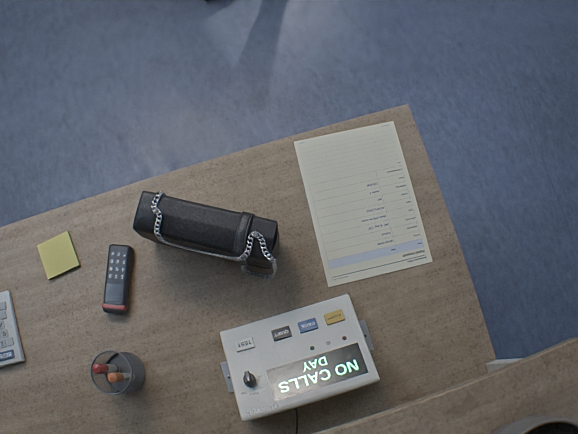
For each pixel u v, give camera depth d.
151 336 1.140
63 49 2.123
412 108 2.055
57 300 1.156
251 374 1.039
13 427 1.091
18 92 2.084
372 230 1.185
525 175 1.998
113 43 2.124
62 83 2.088
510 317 1.884
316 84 2.076
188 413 1.105
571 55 2.114
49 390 1.112
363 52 2.106
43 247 1.171
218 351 1.134
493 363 1.078
